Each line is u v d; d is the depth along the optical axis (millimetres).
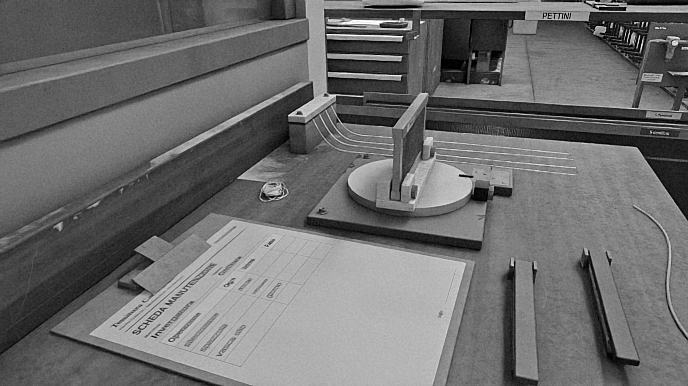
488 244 513
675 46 3383
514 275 437
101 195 450
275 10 884
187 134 610
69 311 419
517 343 354
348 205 576
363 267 470
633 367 352
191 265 476
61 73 426
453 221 536
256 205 606
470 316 406
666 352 366
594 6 1345
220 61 650
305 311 410
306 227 552
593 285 433
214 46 633
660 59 3523
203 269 470
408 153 559
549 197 617
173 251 480
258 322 397
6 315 370
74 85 432
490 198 582
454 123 1605
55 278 409
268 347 371
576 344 375
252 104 761
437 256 487
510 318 403
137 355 365
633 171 693
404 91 2547
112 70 472
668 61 3455
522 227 546
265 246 508
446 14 1352
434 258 483
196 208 600
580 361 358
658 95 4593
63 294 419
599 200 607
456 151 779
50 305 408
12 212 396
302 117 746
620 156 749
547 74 5577
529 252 497
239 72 712
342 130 889
